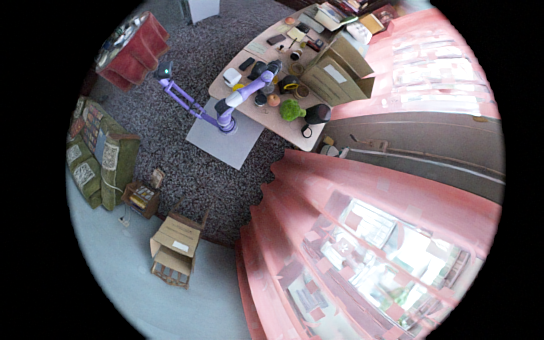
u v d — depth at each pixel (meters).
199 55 0.942
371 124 0.810
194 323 0.252
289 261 0.709
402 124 0.565
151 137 0.950
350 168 0.656
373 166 0.505
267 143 1.517
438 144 0.321
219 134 0.812
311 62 0.682
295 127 0.815
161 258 0.548
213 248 1.312
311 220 0.765
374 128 0.773
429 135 0.380
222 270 1.051
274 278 0.588
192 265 0.705
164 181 1.112
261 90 0.626
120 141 0.485
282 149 1.599
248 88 0.409
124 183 0.652
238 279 0.966
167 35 0.525
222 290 0.781
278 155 1.595
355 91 0.576
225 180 1.415
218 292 0.730
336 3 0.676
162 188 1.109
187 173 1.226
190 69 0.960
